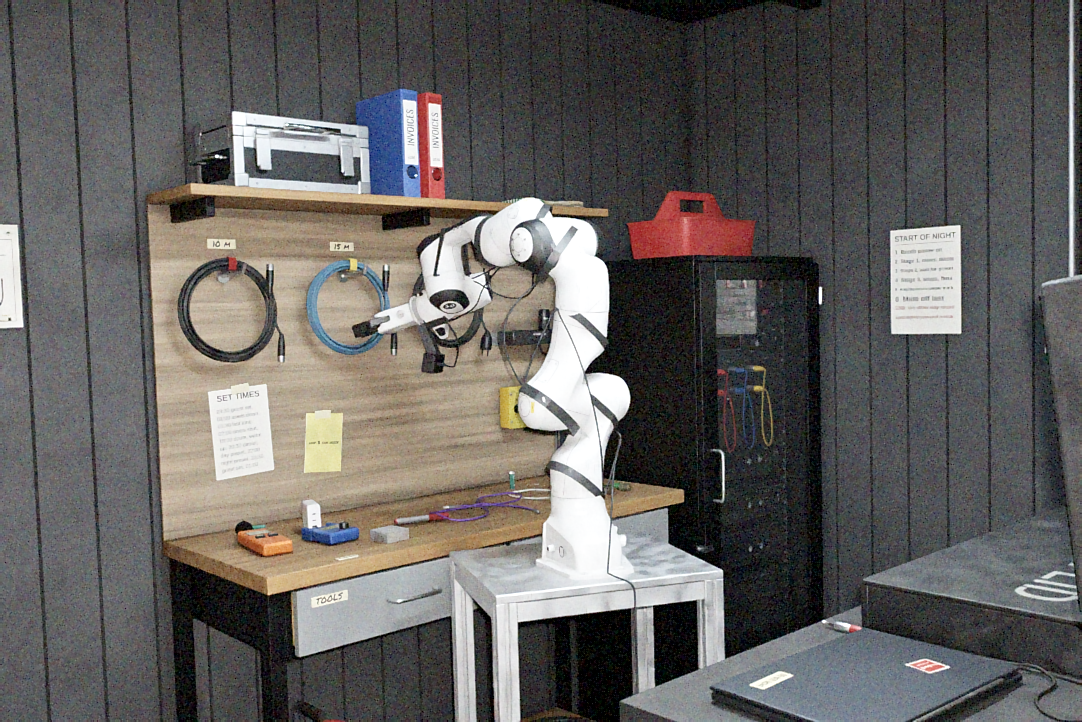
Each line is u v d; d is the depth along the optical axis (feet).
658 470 9.796
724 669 4.418
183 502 7.868
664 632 9.395
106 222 7.489
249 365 8.205
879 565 10.340
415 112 8.371
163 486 7.762
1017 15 9.049
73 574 7.387
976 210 9.414
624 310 9.999
